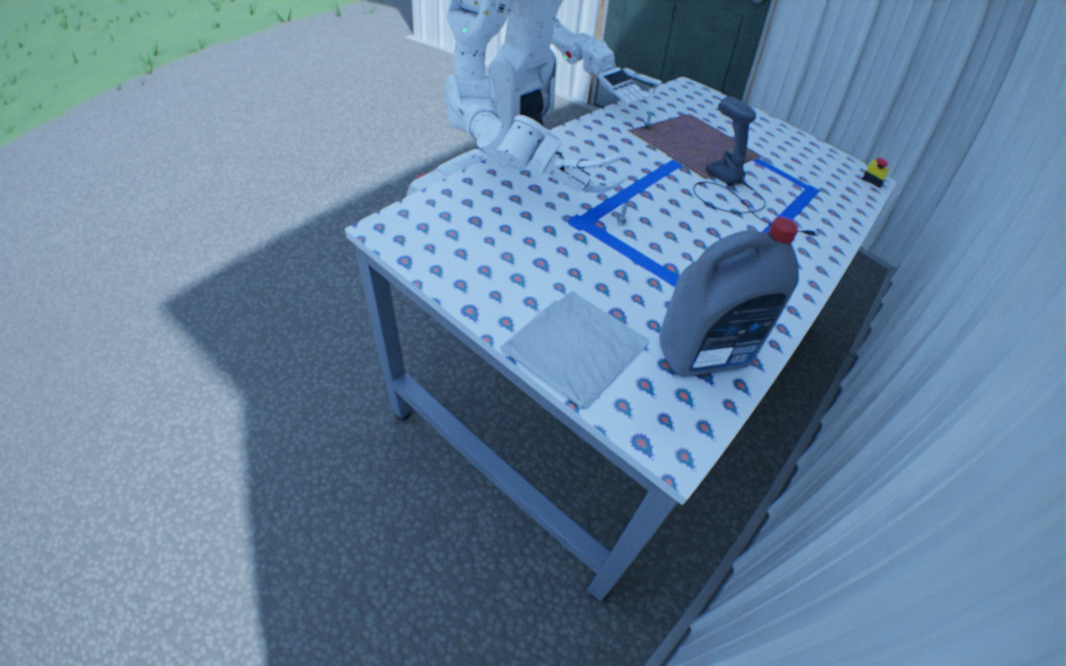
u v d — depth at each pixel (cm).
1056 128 64.0
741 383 91.6
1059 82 68.9
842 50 203.4
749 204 130.3
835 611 49.8
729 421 86.2
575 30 300.6
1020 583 24.4
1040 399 36.1
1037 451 32.1
